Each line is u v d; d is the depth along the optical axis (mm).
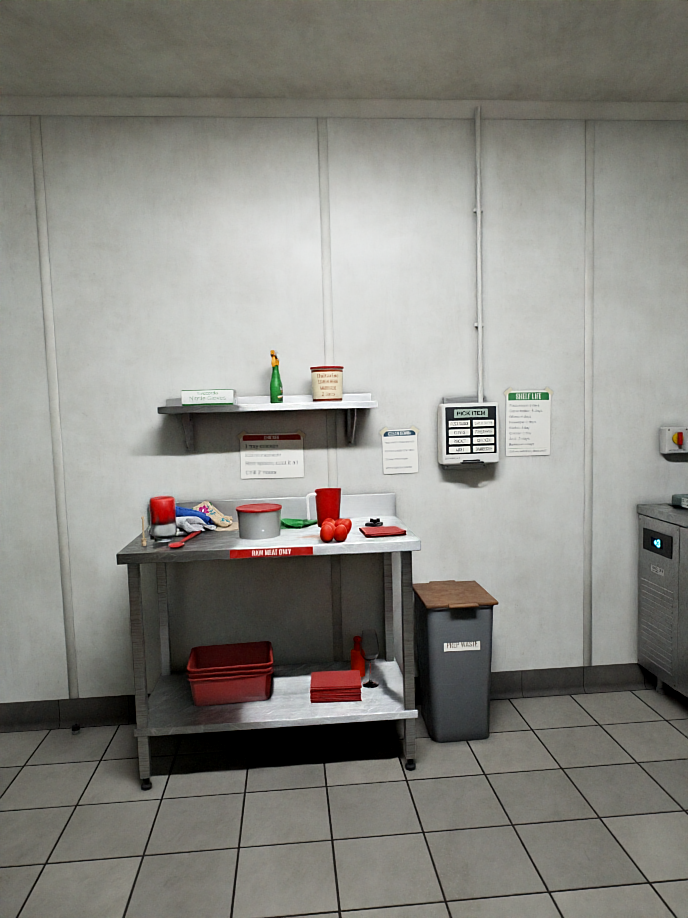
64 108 2685
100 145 2725
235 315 2831
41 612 2869
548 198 2903
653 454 3046
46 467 2818
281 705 2530
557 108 2843
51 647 2886
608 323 2975
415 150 2836
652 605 2961
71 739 2793
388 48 2365
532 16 2195
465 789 2347
